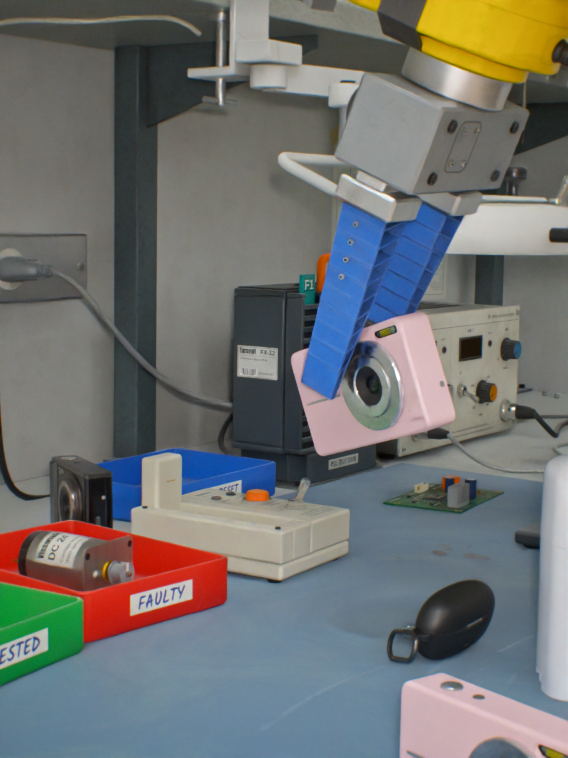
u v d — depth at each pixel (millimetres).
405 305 727
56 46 1295
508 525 1096
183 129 1455
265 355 1236
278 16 1104
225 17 1073
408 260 722
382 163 644
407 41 645
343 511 971
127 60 1304
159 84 1301
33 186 1286
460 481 1274
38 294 1244
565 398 1885
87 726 654
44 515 1113
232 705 686
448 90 648
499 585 917
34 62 1274
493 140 683
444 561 979
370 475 1297
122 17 1105
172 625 817
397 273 727
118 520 1100
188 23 1094
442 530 1075
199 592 841
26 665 720
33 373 1306
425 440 1406
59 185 1313
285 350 1227
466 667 750
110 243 1378
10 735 641
